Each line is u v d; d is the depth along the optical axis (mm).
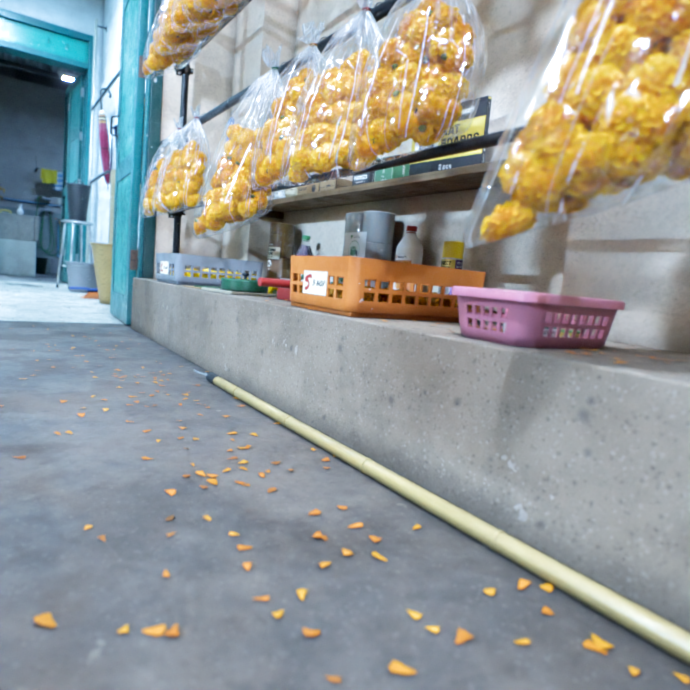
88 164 5607
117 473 765
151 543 581
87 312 3015
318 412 1063
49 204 8471
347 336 980
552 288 1276
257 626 460
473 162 1366
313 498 741
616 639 486
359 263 990
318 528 653
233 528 633
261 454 903
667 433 518
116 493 699
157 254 2127
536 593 551
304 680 403
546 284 1290
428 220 1637
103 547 564
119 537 588
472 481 726
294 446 961
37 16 5171
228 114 2559
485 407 709
